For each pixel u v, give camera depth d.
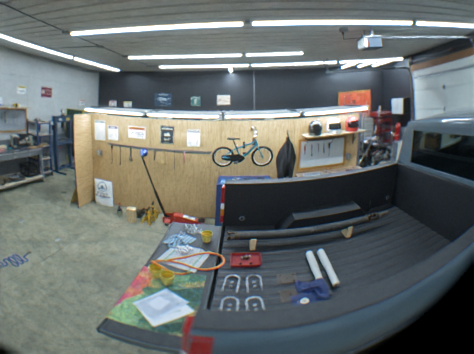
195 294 0.944
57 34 3.486
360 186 1.771
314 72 7.099
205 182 3.743
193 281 1.094
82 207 3.565
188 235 1.781
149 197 3.859
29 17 2.603
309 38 3.533
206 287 1.021
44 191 3.874
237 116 3.603
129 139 4.159
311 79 7.077
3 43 4.088
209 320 0.426
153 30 3.270
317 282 0.832
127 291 0.922
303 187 1.924
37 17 2.621
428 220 0.867
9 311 0.582
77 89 7.195
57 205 3.401
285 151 3.506
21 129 4.641
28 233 2.184
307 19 2.594
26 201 3.178
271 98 7.232
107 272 1.824
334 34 3.245
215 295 0.929
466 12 1.636
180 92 7.850
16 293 0.904
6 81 4.379
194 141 3.932
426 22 2.198
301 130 3.610
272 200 1.960
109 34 3.531
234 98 7.469
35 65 5.394
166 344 0.463
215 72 7.757
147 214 3.339
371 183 1.744
